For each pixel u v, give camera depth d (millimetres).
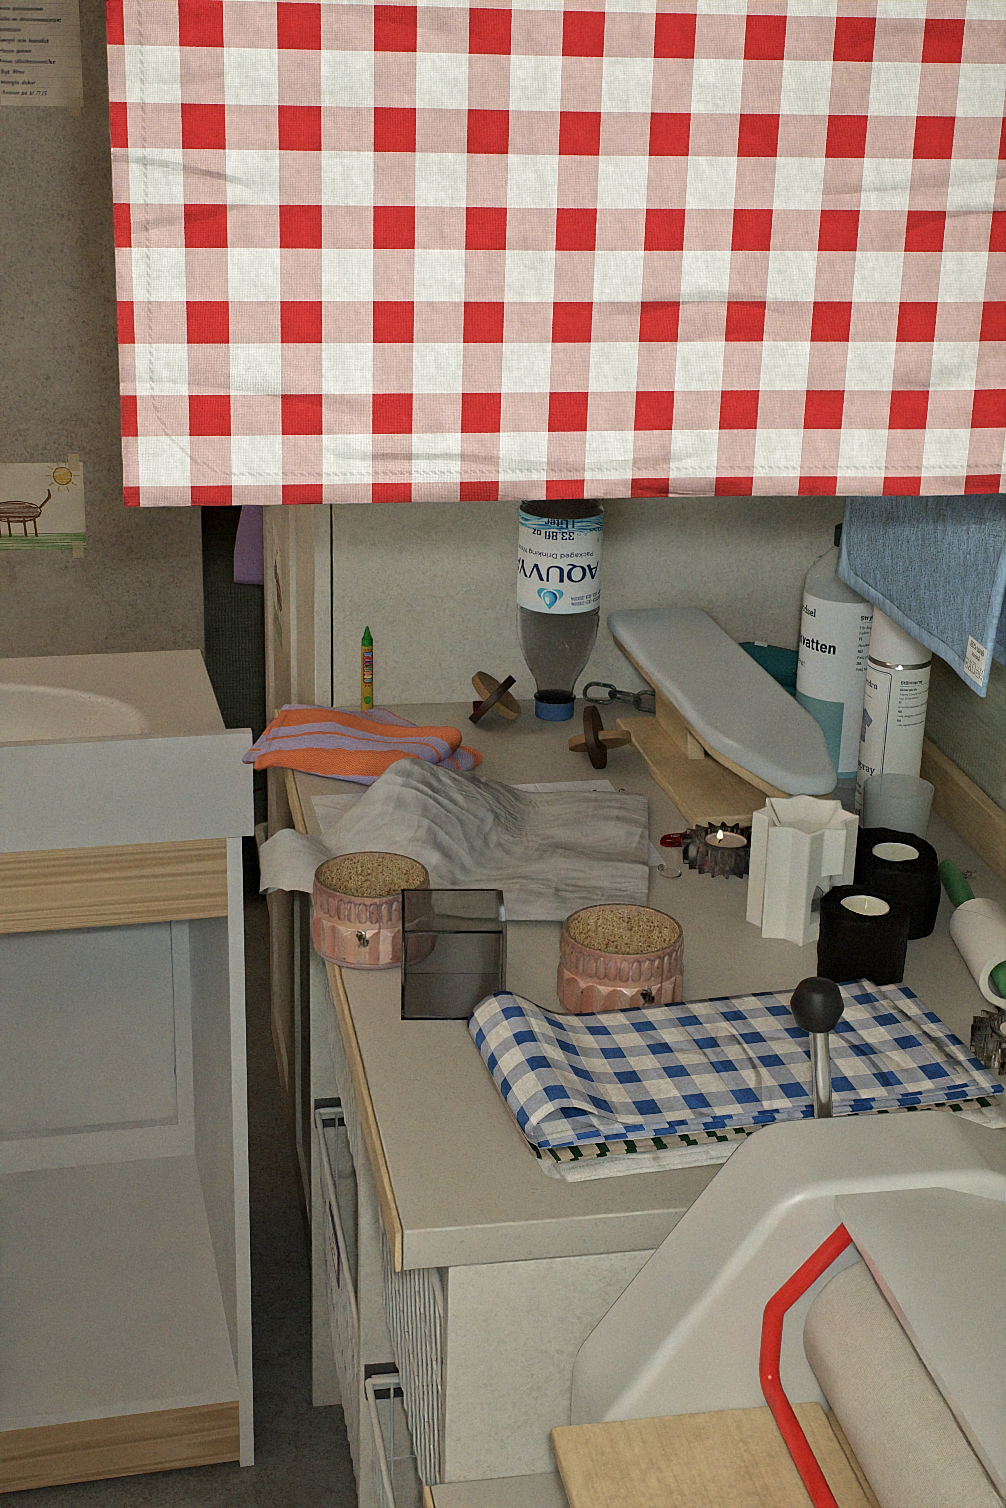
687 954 1741
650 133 820
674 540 2286
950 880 1815
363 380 834
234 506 3860
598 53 805
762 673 2053
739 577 2315
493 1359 1406
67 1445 2413
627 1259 1396
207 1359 2489
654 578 2298
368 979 1685
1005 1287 1158
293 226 808
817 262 851
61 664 2618
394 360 833
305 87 791
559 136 814
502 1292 1388
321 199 807
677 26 808
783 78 822
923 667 1910
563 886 1844
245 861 4100
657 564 2293
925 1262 1178
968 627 1419
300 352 825
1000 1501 1060
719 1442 1252
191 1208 2782
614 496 872
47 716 2544
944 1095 1478
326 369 829
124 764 2138
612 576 2288
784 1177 1254
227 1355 2497
